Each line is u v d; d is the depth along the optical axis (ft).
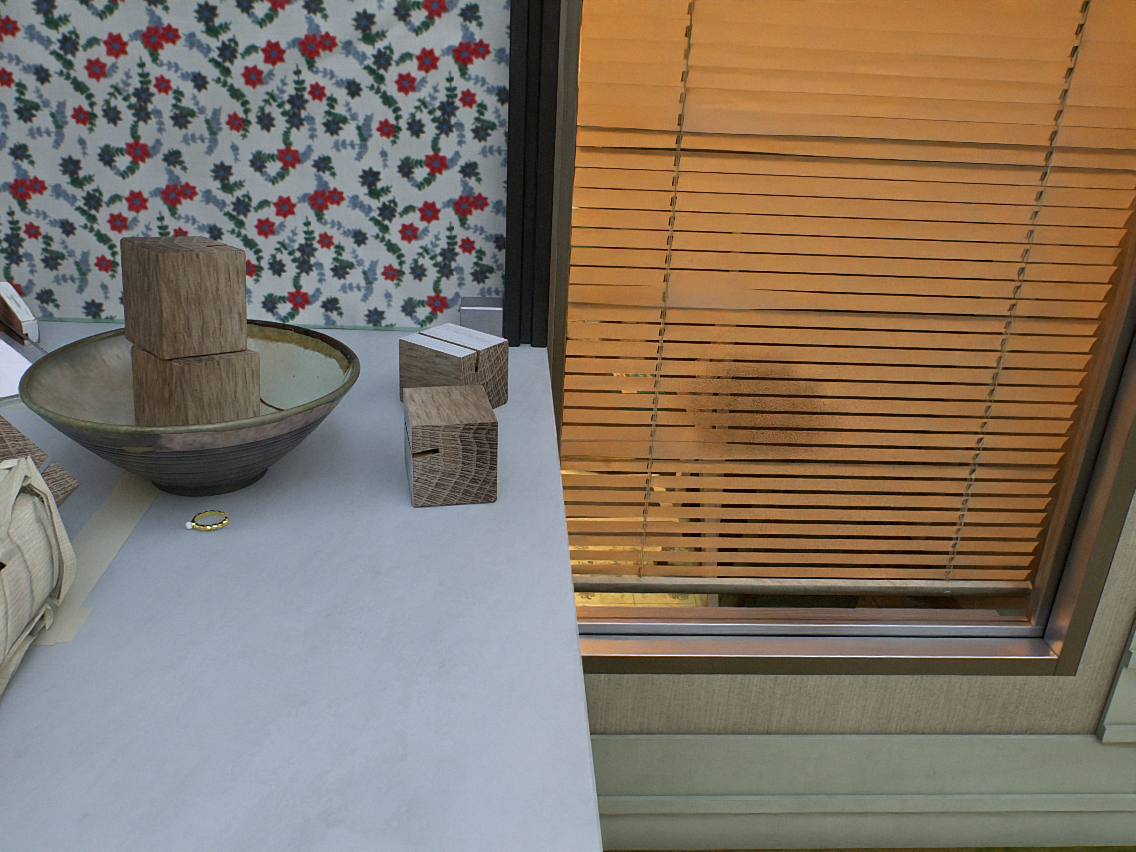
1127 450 3.479
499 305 2.866
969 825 4.164
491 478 1.961
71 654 1.477
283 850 1.160
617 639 3.819
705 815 4.056
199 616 1.581
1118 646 3.844
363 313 2.947
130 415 2.063
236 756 1.298
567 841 1.194
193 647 1.507
